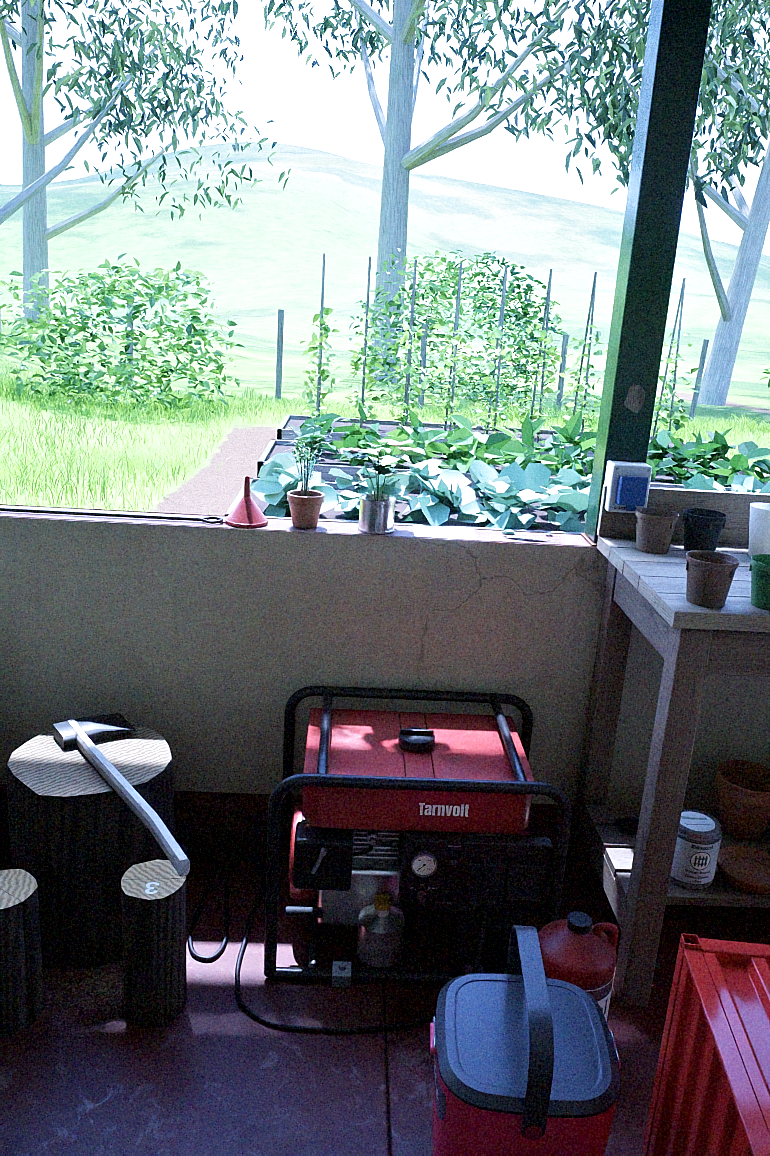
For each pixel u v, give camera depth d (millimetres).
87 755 1919
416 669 2219
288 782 1762
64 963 1886
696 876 1915
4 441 7721
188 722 2236
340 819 1846
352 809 1841
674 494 2090
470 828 1864
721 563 1683
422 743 1951
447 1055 1325
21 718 2215
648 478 2048
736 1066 1146
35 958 1725
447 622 2186
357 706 2241
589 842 2186
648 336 2017
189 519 2126
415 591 2161
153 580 2127
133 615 2151
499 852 1848
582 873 2304
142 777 1876
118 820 1841
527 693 2247
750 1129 1057
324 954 1984
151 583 2129
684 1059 1352
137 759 1946
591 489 2194
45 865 1828
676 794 1748
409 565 2142
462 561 2144
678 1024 1363
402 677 2224
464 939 1930
